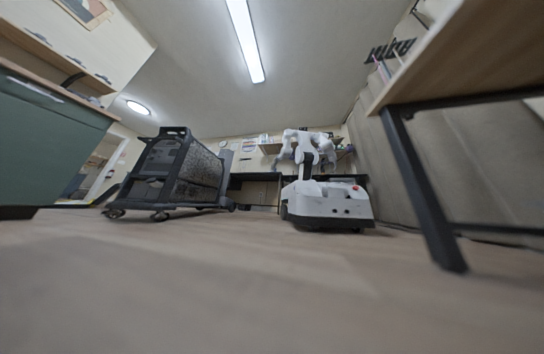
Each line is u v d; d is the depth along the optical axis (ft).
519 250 1.531
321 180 6.092
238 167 8.531
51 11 2.404
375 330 0.421
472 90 1.246
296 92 5.822
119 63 3.342
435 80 1.170
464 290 0.665
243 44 4.049
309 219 1.875
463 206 1.958
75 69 2.449
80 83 2.730
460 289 0.672
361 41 3.928
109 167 8.452
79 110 2.093
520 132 1.527
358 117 5.203
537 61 0.988
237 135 9.802
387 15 3.376
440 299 0.586
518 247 1.598
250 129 8.946
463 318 0.489
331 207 1.995
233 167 8.639
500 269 0.955
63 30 2.529
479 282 0.753
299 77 5.133
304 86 5.509
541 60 0.980
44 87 1.799
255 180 7.537
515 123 1.571
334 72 4.872
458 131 2.148
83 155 2.130
